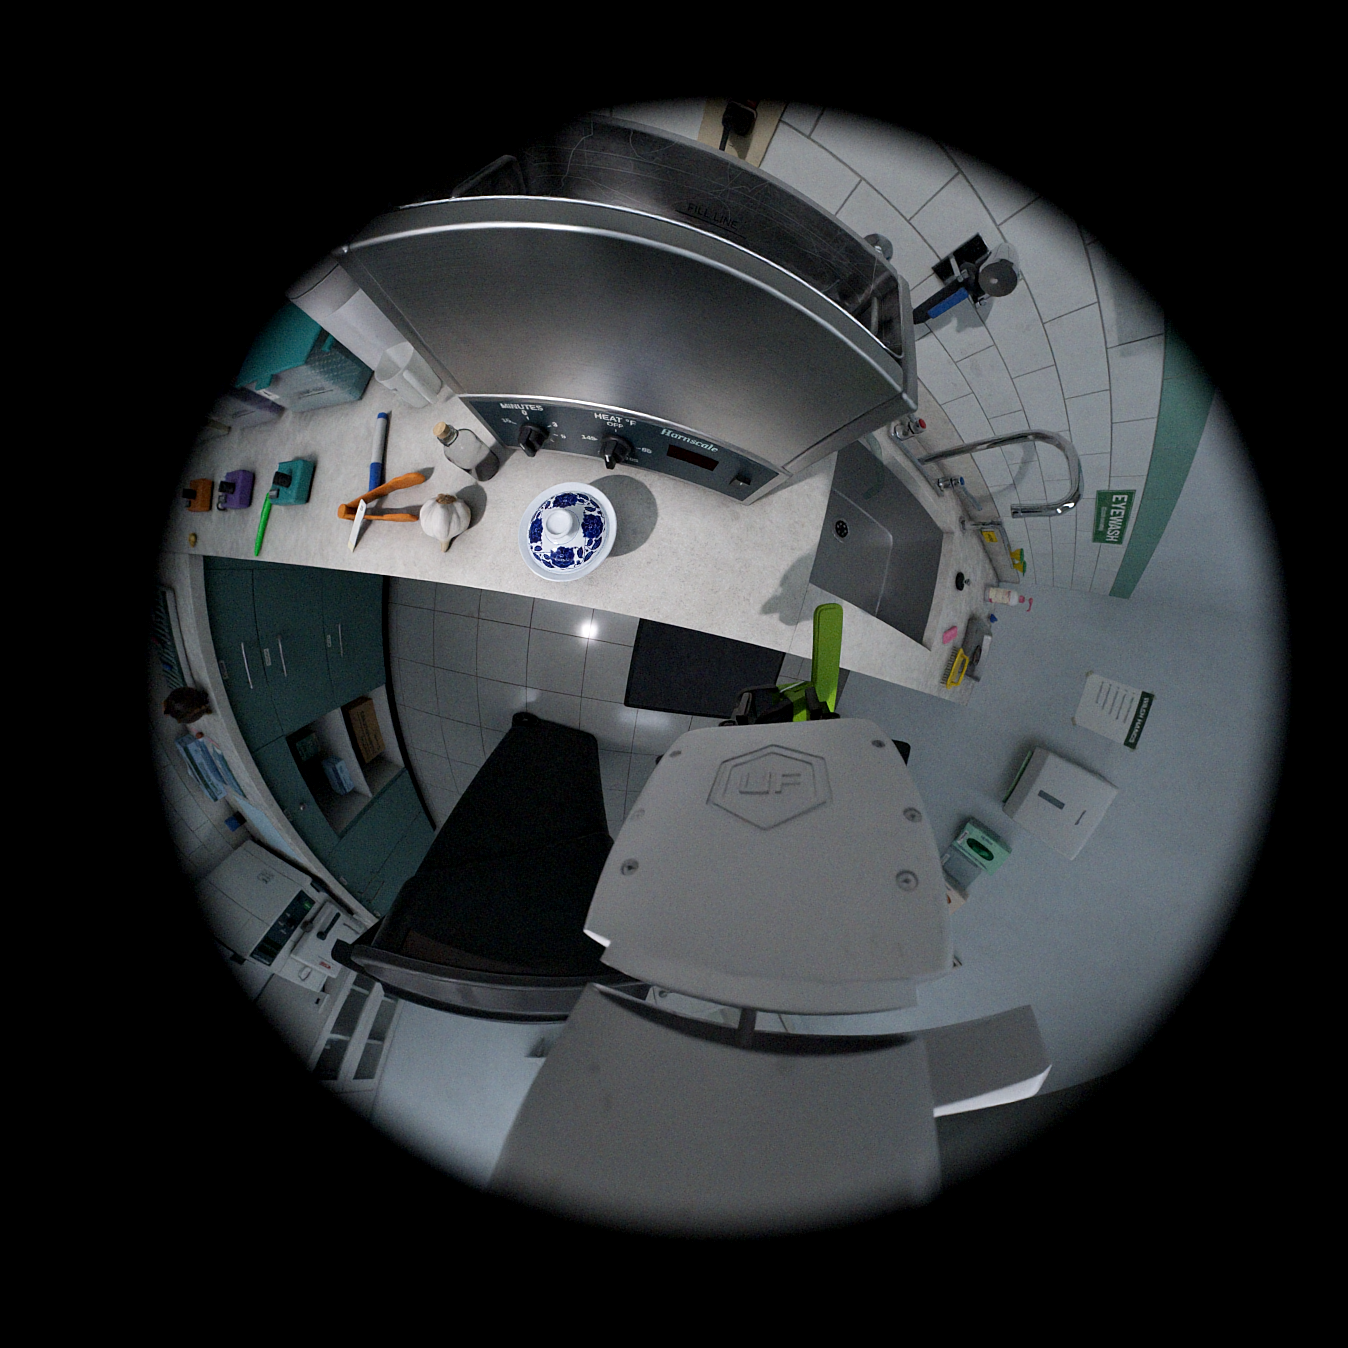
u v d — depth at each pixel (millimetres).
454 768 964
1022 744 528
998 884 409
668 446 172
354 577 342
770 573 329
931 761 911
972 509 434
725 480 221
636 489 243
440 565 181
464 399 70
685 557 289
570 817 645
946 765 833
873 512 589
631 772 1361
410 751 816
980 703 740
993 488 320
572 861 488
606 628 1096
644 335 57
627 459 200
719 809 67
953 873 606
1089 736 280
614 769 1321
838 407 88
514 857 398
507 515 199
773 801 66
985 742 684
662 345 64
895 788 58
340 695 336
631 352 68
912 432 273
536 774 733
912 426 260
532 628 974
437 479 140
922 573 571
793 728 103
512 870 363
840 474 481
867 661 446
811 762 78
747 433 138
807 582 352
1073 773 278
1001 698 650
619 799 1392
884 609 702
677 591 299
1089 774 227
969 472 325
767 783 73
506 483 184
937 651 549
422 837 752
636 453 188
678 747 107
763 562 321
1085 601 312
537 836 508
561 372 75
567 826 604
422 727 834
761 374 79
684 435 152
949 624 543
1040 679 495
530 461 186
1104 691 246
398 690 727
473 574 204
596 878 475
